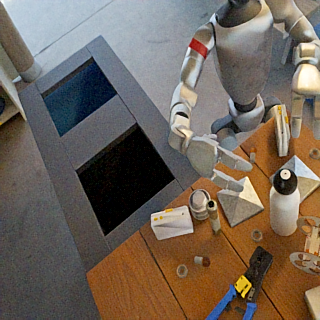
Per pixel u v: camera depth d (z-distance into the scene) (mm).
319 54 1059
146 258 1032
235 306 901
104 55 1718
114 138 1421
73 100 1870
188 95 1102
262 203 1024
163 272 997
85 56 1755
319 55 1059
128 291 996
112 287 1015
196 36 1148
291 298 876
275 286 900
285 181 829
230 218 1013
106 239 1195
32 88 1736
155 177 1752
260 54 1195
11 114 2870
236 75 1240
